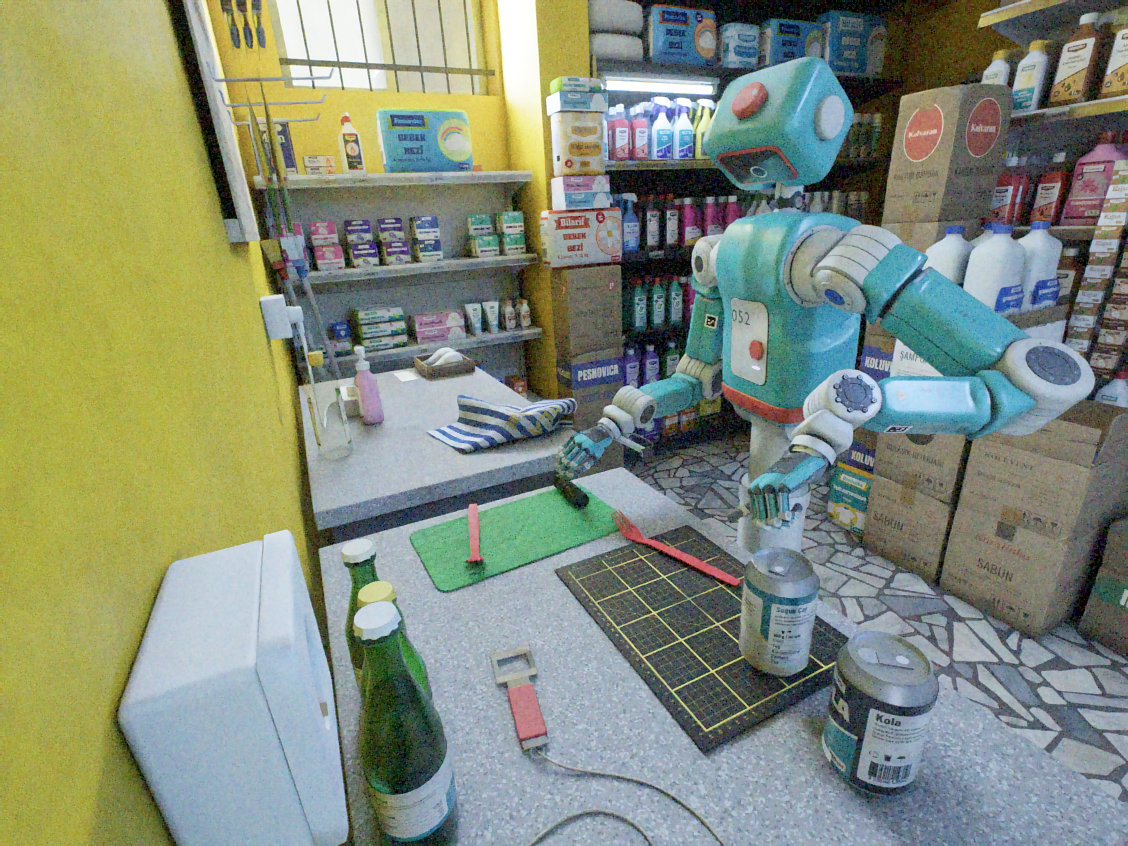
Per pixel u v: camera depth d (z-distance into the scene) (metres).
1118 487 1.573
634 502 0.879
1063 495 1.513
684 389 0.984
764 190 2.873
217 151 0.901
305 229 2.274
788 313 0.752
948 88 1.698
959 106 1.681
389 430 1.233
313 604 0.767
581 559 0.739
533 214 2.460
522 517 0.849
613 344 2.458
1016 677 1.529
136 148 0.317
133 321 0.236
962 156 1.750
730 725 0.484
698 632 0.594
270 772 0.163
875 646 0.419
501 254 2.493
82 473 0.156
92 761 0.128
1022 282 1.693
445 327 2.404
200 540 0.263
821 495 2.551
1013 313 1.649
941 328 0.597
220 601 0.180
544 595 0.672
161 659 0.156
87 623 0.140
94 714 0.133
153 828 0.150
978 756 0.448
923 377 0.554
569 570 0.713
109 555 0.161
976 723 0.476
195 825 0.157
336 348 2.233
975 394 0.543
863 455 2.231
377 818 0.388
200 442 0.309
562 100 2.077
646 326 2.806
